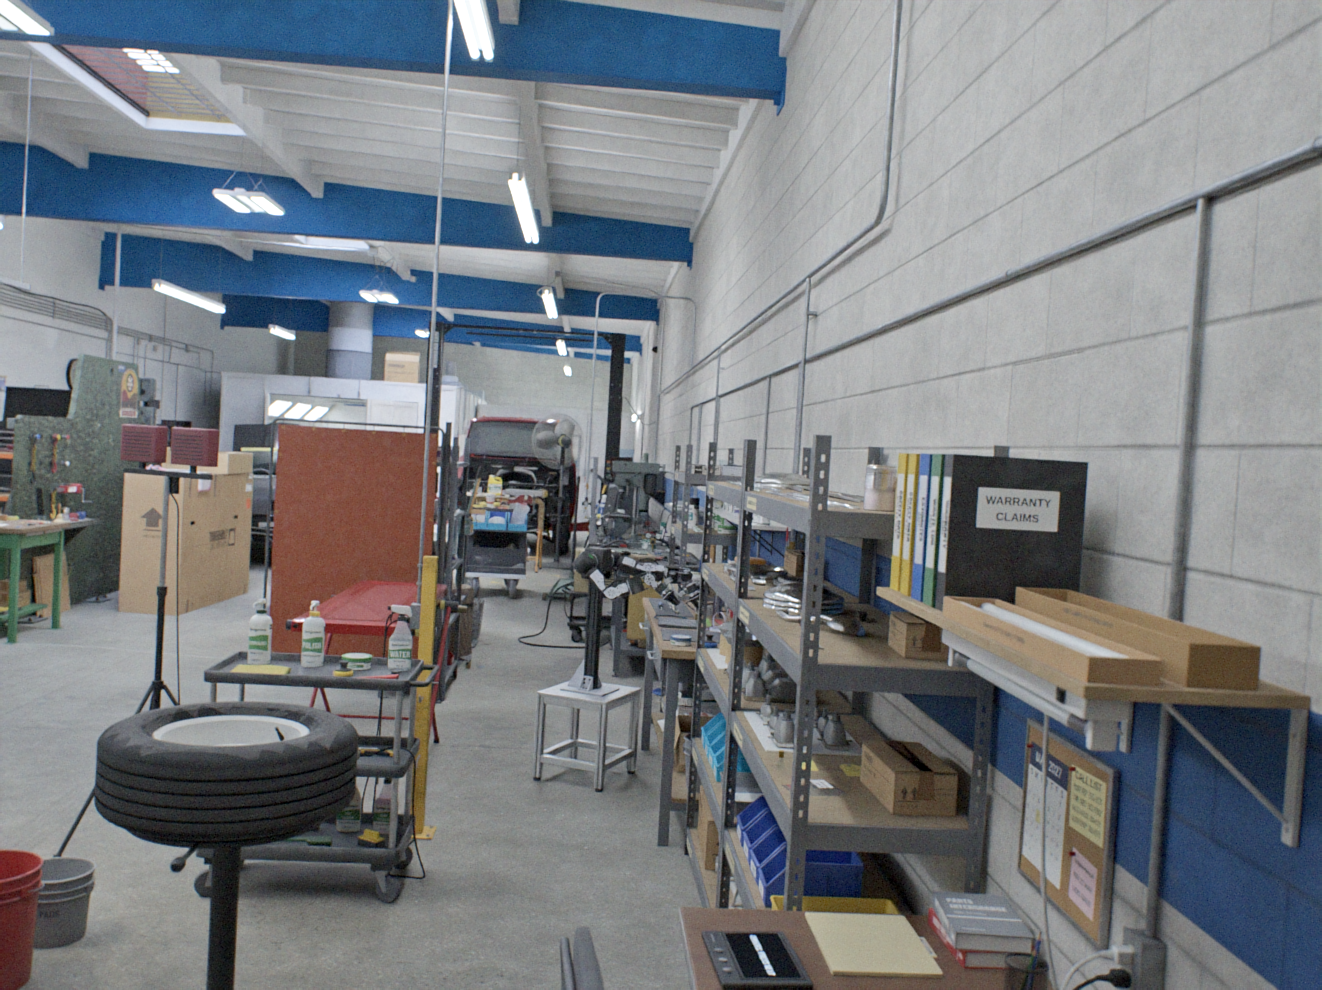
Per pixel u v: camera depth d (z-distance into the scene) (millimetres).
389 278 18493
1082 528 2222
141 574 10910
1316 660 1597
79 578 11267
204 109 10416
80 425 11096
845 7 5106
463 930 4256
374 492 7838
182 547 10923
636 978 3950
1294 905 1615
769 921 2594
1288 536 1677
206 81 8699
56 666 8372
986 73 3141
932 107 3645
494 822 5491
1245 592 1777
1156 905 1970
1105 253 2337
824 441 2725
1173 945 1928
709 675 4643
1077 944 2286
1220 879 1801
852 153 4789
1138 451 2149
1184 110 2050
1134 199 2223
